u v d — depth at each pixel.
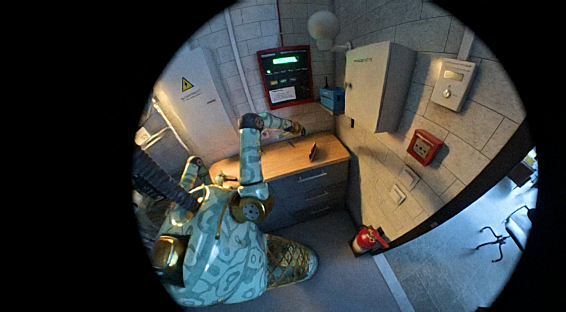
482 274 0.683
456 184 0.261
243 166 0.246
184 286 0.095
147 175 0.094
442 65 0.166
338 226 1.342
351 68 0.373
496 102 0.111
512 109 0.088
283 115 0.834
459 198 0.254
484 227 1.001
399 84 0.289
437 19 0.115
